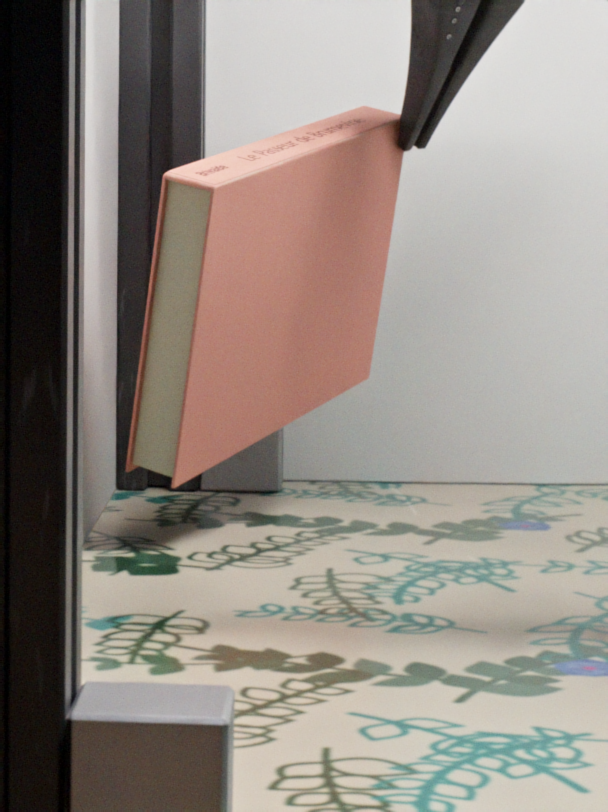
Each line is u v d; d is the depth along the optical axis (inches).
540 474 44.97
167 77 44.47
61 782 22.26
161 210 37.19
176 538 39.37
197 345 37.38
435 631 32.21
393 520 41.12
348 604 34.05
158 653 30.93
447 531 40.01
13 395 22.24
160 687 23.37
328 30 45.33
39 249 22.19
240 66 45.53
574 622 32.69
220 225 37.08
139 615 33.29
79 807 22.30
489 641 31.56
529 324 44.96
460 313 45.11
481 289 45.06
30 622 22.25
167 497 43.58
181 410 37.70
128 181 44.22
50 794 22.25
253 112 45.51
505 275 45.00
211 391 38.22
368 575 36.20
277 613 33.44
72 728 22.29
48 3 22.15
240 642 31.59
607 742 26.30
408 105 42.14
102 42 41.17
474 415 45.10
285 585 35.44
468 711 27.81
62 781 22.27
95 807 22.28
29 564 22.24
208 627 32.52
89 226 39.24
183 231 37.16
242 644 31.46
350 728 27.07
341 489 44.54
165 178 37.05
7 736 22.30
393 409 45.28
